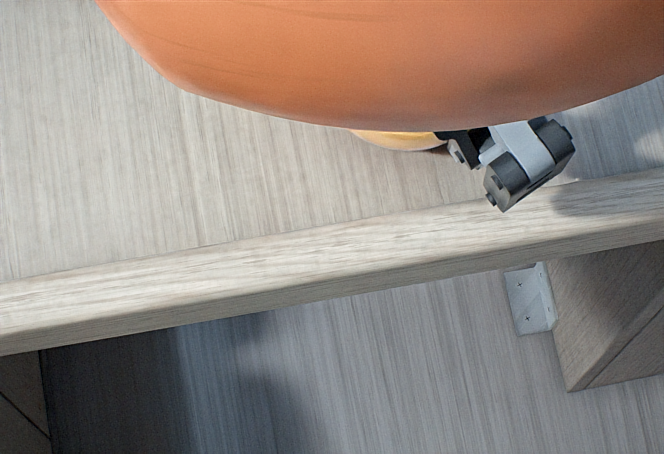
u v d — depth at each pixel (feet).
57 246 1.625
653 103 1.695
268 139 1.671
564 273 3.754
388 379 3.983
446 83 0.560
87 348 3.992
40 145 1.664
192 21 0.531
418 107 0.594
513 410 3.962
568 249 1.653
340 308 4.045
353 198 1.649
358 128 0.675
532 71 0.555
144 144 1.666
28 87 1.688
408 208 1.647
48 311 1.542
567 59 0.547
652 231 1.649
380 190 1.653
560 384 3.988
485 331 4.033
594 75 0.574
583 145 1.675
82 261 1.620
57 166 1.656
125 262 1.565
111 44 1.707
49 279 1.553
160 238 1.630
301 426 3.936
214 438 3.919
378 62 0.539
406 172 1.661
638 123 1.686
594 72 0.570
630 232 1.633
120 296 1.548
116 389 3.957
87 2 1.725
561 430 3.946
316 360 3.996
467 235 1.577
